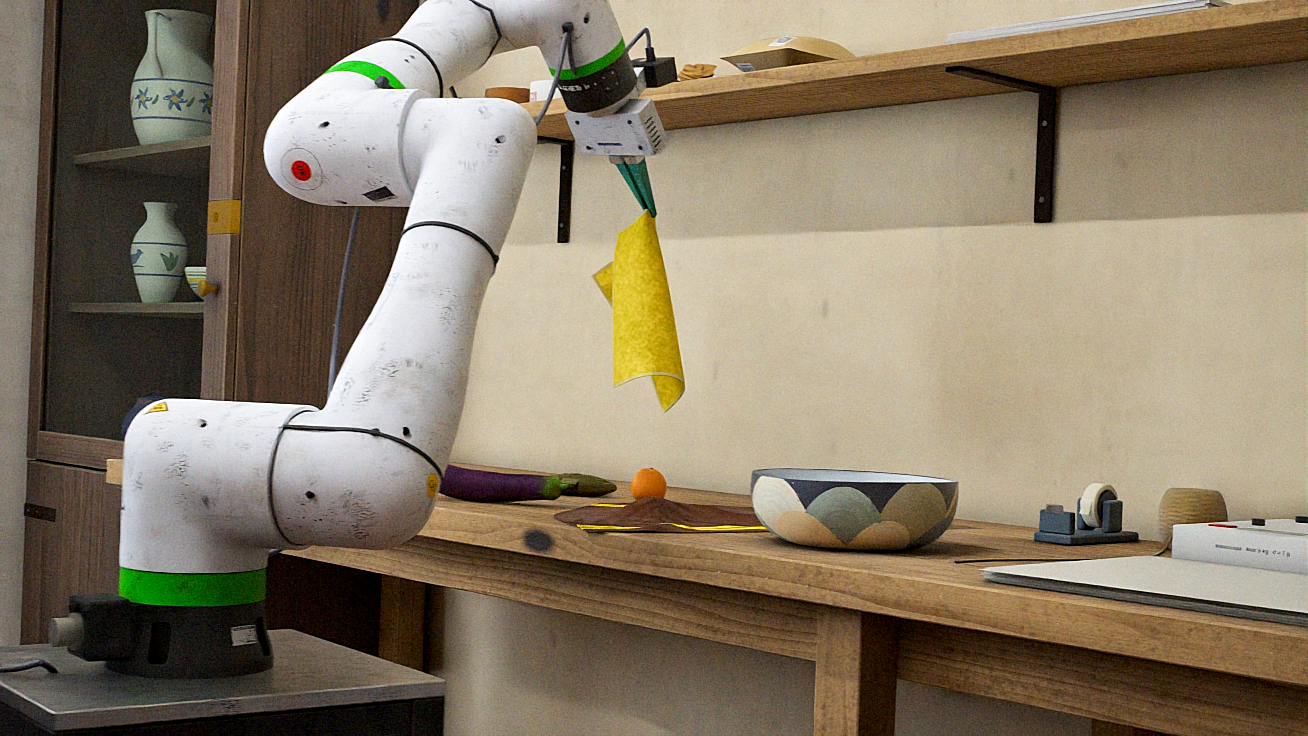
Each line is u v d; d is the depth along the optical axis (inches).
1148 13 77.52
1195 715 60.93
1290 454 80.53
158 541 63.53
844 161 101.29
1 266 148.37
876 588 66.62
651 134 89.27
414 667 128.96
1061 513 81.41
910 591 65.39
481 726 125.37
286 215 126.54
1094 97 88.89
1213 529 72.18
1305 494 79.94
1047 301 90.64
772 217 105.44
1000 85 90.45
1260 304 81.85
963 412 94.43
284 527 63.06
